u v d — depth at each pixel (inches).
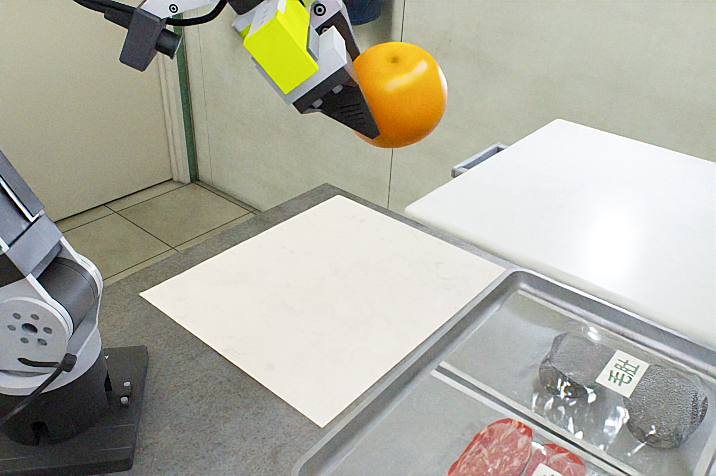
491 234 36.39
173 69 100.28
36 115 89.00
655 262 34.56
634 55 56.17
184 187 110.03
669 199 41.38
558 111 62.92
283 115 90.72
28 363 18.80
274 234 33.50
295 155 92.40
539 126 64.92
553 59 61.20
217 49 94.86
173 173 111.38
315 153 89.33
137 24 14.14
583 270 33.54
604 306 28.07
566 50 60.03
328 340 26.33
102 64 93.84
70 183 97.07
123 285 29.07
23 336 18.49
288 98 13.07
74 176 97.15
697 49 52.72
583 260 34.41
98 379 20.90
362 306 28.44
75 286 19.12
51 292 18.33
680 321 30.14
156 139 106.44
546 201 40.33
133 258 90.27
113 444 20.55
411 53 15.14
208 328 26.65
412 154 77.60
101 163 99.97
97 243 93.25
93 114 95.74
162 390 23.53
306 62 11.81
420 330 27.17
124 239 94.54
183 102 104.15
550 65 61.64
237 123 98.69
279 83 12.03
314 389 23.87
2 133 86.28
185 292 28.75
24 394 19.12
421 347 26.28
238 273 30.24
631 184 43.12
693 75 53.67
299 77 11.97
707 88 53.35
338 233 33.89
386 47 15.36
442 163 75.07
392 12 71.46
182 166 109.35
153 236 95.65
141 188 107.82
